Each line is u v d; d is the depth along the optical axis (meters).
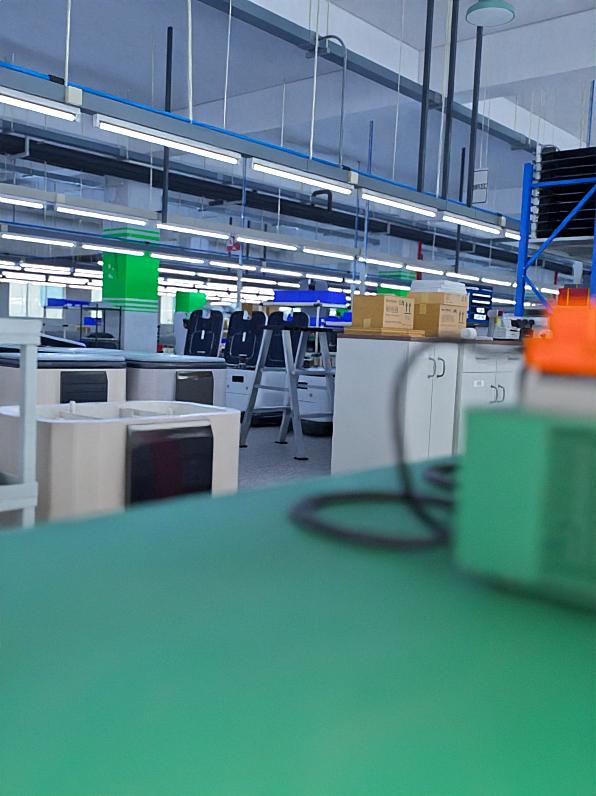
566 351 0.413
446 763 0.251
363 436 4.343
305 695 0.294
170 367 4.214
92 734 0.259
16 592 0.392
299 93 11.000
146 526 0.534
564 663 0.335
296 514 0.560
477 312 5.089
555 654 0.344
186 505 0.602
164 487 1.913
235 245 15.339
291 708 0.283
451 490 0.710
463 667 0.326
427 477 0.743
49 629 0.347
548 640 0.360
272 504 0.619
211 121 12.223
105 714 0.273
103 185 13.888
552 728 0.277
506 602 0.410
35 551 0.464
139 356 4.225
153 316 14.110
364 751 0.256
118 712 0.275
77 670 0.307
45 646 0.328
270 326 5.683
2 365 3.818
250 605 0.388
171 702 0.284
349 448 4.412
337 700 0.291
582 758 0.258
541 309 5.728
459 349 4.513
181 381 4.251
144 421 1.882
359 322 4.431
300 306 9.712
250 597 0.400
